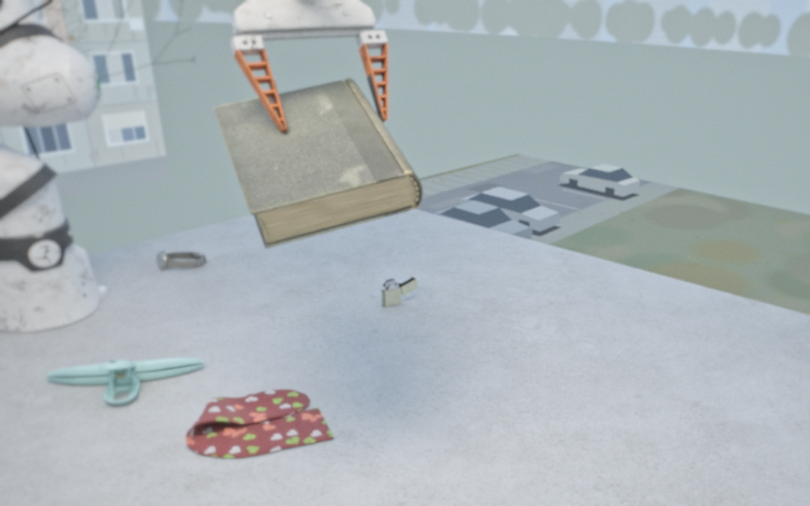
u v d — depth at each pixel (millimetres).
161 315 1056
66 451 762
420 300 1158
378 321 1081
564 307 1168
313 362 961
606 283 1270
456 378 946
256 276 1204
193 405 853
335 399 883
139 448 774
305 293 1155
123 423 813
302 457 777
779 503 757
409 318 1097
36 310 984
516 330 1083
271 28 682
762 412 917
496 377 954
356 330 1051
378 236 1415
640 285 1271
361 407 871
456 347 1023
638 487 766
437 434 831
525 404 899
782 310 1210
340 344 1010
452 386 927
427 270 1273
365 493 731
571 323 1116
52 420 809
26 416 813
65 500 695
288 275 1216
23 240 942
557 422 868
